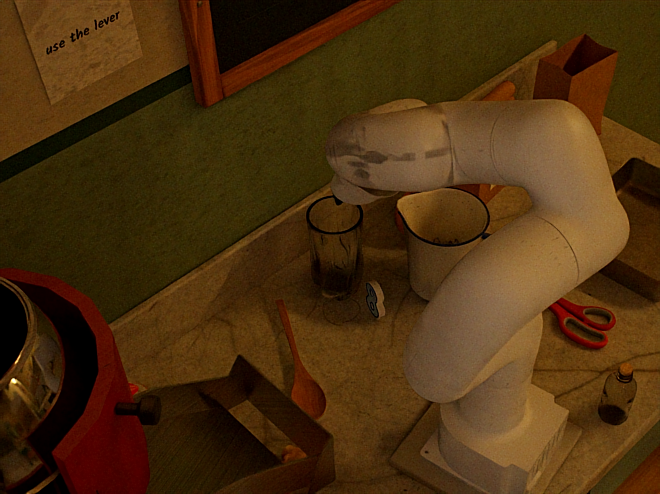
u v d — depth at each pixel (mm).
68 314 811
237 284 1400
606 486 1322
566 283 817
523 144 815
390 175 917
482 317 813
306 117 1337
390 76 1424
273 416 1160
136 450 803
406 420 1260
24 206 1071
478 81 1604
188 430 1086
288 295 1424
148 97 1114
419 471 1190
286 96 1284
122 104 1092
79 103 1050
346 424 1259
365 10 1269
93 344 804
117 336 1273
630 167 1546
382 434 1246
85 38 1007
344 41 1308
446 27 1459
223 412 1151
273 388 1109
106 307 1253
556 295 817
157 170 1187
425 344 912
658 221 1500
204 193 1270
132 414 739
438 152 889
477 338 837
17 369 681
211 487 1007
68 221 1128
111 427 737
